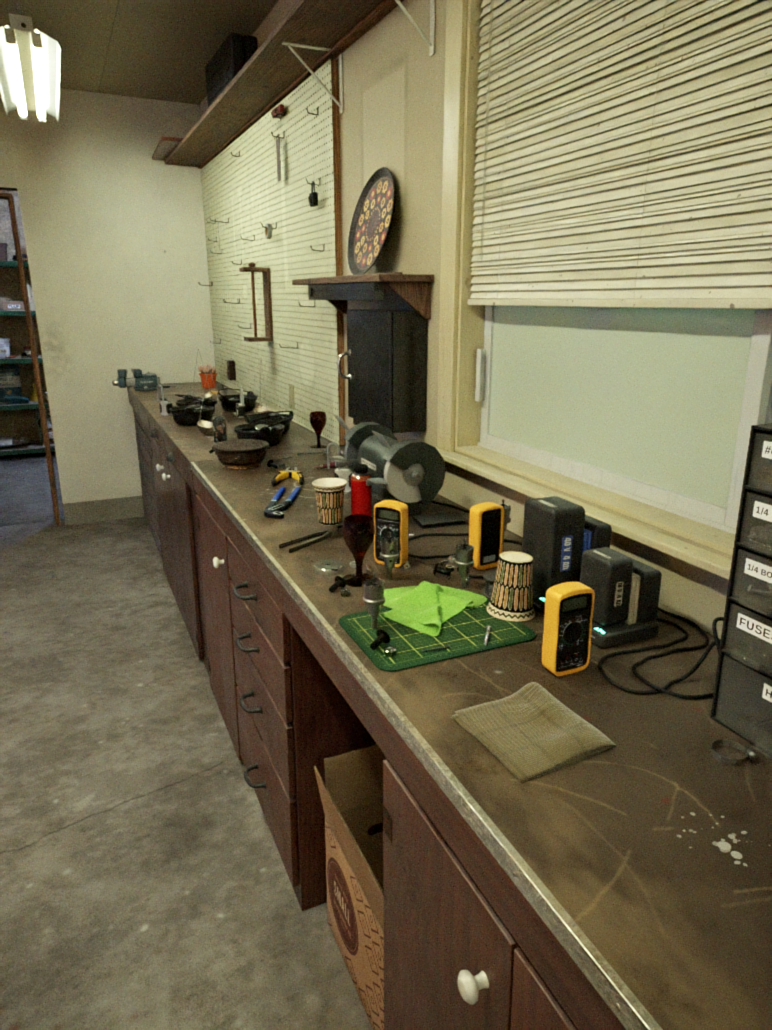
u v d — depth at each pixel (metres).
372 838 1.757
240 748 2.268
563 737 0.930
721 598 1.221
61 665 2.980
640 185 1.316
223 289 4.378
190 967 1.656
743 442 1.228
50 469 4.662
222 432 2.832
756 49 1.085
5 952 1.704
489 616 1.306
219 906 1.813
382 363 2.092
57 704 2.699
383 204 2.193
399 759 1.025
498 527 1.527
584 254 1.465
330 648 1.263
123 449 4.812
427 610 1.314
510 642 1.209
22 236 6.571
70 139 4.259
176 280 4.680
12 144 4.154
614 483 1.529
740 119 1.119
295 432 3.088
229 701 2.366
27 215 4.266
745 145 1.112
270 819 1.945
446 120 1.819
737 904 0.702
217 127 3.495
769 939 0.667
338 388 2.737
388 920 1.148
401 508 1.509
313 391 3.016
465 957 0.897
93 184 4.360
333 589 1.415
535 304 1.614
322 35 2.269
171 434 3.042
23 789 2.244
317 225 2.737
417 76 1.965
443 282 1.923
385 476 1.779
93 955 1.690
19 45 2.645
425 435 2.164
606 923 0.679
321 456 2.625
